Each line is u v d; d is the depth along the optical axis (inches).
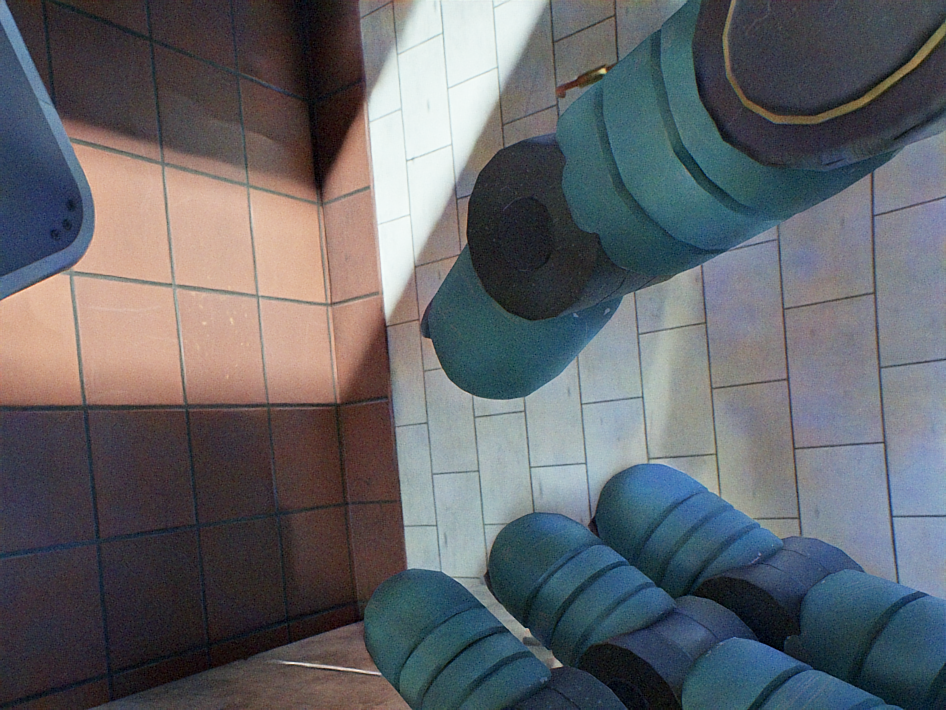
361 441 53.52
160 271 44.30
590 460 44.25
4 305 37.73
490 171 6.11
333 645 34.23
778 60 4.15
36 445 38.47
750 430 39.19
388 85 50.83
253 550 48.13
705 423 40.44
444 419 49.87
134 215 43.27
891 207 35.49
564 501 45.35
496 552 7.78
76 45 41.32
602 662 6.90
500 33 45.90
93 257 41.30
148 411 43.20
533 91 44.90
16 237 25.68
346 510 54.46
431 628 6.72
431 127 49.09
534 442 46.23
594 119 5.30
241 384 48.15
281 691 28.00
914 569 35.76
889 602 6.73
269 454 49.52
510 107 45.81
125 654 41.39
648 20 40.97
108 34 42.75
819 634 6.86
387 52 50.71
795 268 37.61
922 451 35.30
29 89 26.31
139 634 42.05
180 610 44.02
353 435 53.91
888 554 36.23
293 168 52.46
